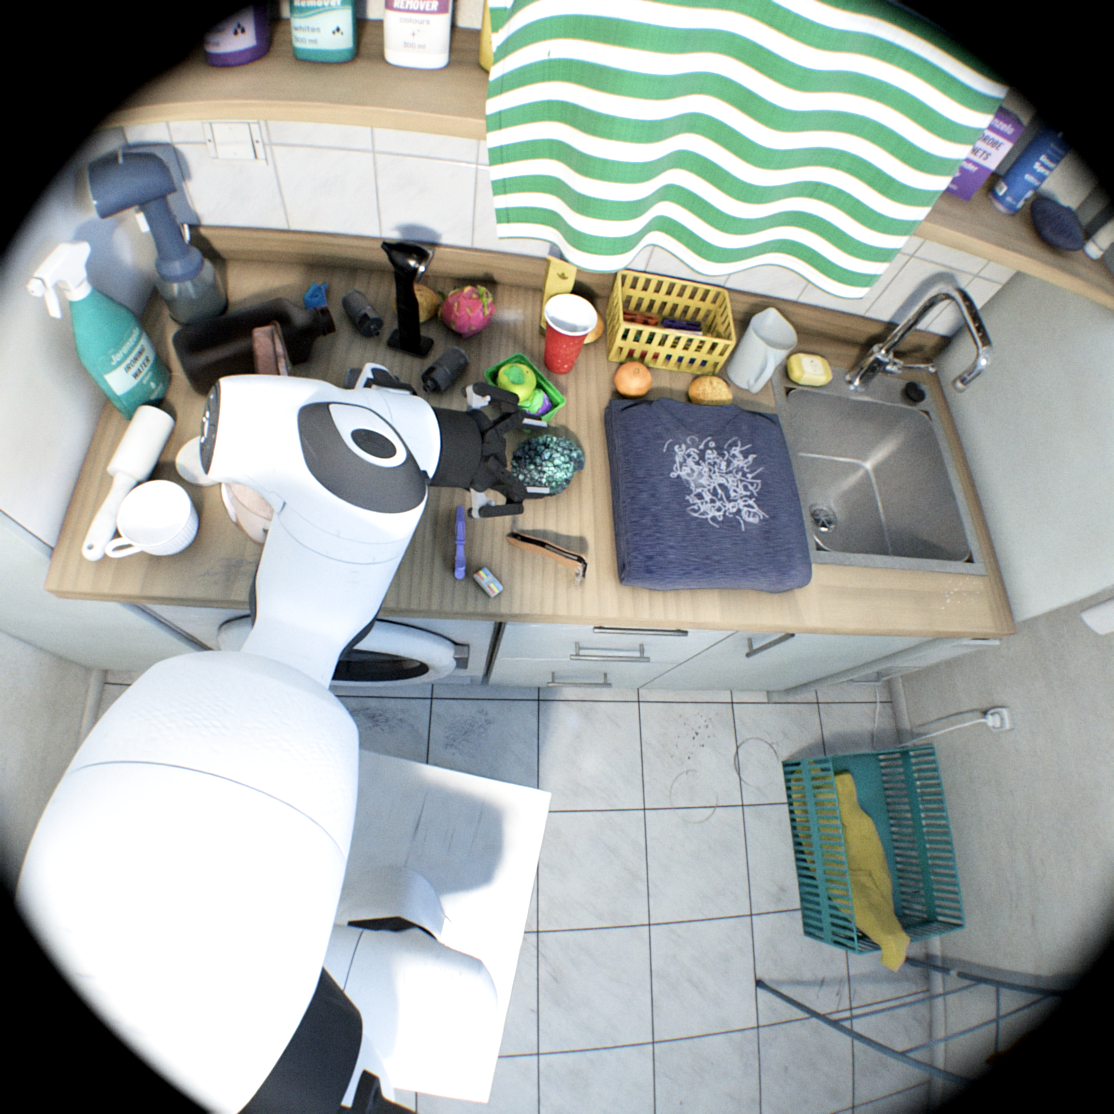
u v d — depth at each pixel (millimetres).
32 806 1089
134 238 764
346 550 373
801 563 822
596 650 1144
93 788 156
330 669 385
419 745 1513
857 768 1728
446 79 547
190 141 701
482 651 1207
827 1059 1393
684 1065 1335
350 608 411
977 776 1482
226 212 820
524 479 796
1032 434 910
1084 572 808
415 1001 412
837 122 313
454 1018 414
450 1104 1207
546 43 281
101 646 1097
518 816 831
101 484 713
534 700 1618
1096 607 850
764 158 322
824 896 1440
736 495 840
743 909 1513
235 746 180
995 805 1411
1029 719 1340
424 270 734
